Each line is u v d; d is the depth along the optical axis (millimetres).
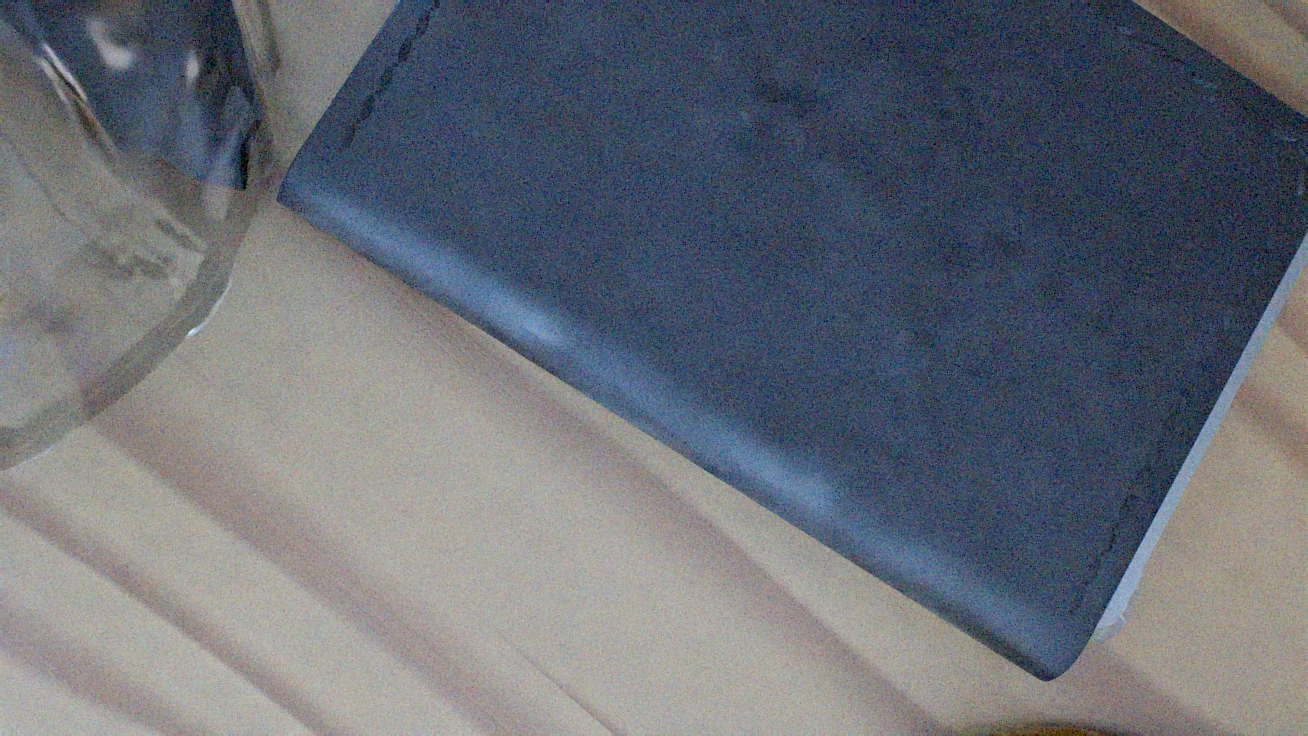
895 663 185
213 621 174
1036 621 177
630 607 181
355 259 181
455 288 172
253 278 179
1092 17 185
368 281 181
